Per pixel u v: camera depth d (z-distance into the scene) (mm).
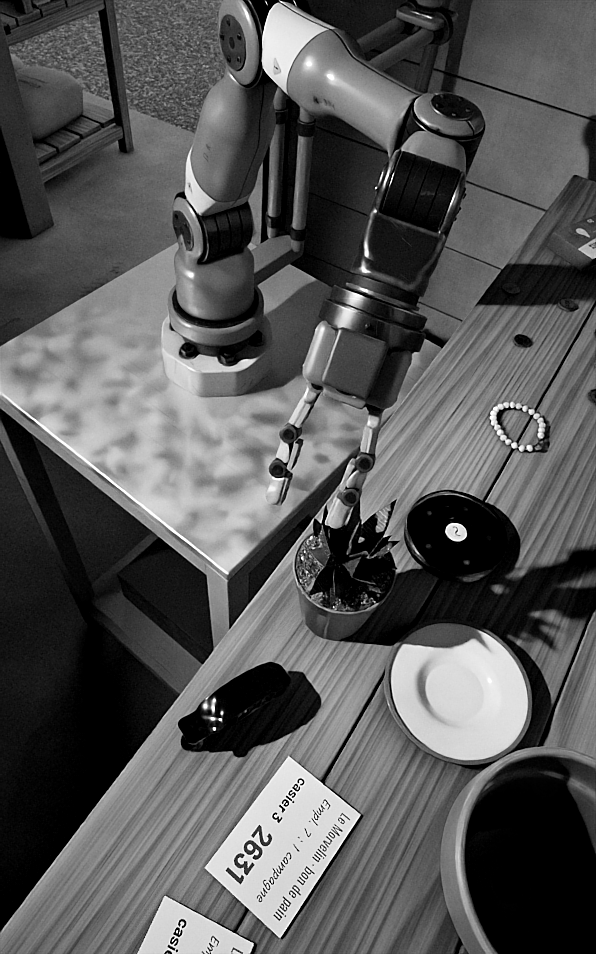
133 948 445
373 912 465
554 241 950
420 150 395
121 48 3403
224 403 847
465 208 1417
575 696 567
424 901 471
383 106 425
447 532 644
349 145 1465
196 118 2999
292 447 462
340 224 1625
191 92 3151
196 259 728
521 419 757
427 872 482
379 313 393
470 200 1399
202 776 512
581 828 450
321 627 560
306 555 538
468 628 583
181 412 834
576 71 1137
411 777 520
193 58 3381
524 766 435
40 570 1600
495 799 455
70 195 2563
